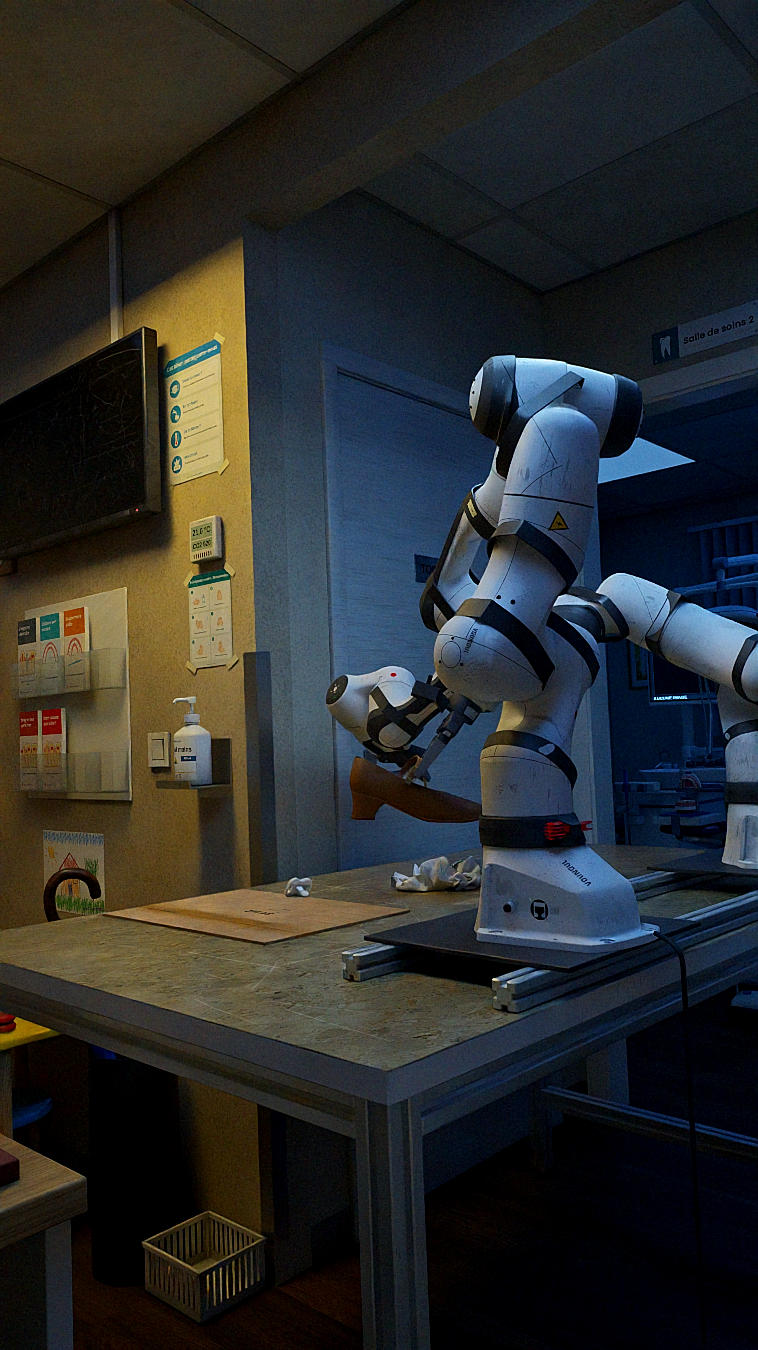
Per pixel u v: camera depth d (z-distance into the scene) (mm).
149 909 1648
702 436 4559
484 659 1113
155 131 2146
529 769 1157
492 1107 2567
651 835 4569
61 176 2301
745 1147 2069
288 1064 897
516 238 2670
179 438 2264
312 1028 942
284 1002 1040
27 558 2739
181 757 2091
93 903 2476
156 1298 1968
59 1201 818
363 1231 841
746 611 3883
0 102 2031
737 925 1329
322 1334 1827
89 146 2190
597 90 2067
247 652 2087
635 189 2450
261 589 2094
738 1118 2756
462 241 2675
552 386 1190
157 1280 1966
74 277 2595
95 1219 2052
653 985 1133
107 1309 1936
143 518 2286
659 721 6050
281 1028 946
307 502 2214
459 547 1492
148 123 2118
